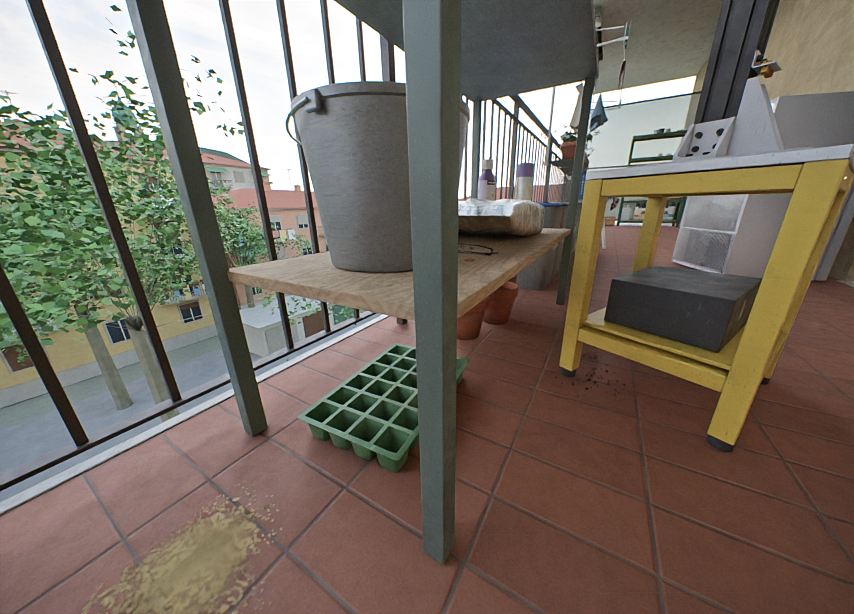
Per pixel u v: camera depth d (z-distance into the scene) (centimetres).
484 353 83.9
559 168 324.8
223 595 32.2
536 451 50.3
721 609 30.4
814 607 30.5
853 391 64.5
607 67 537.8
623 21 402.2
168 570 34.5
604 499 41.9
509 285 107.8
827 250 143.2
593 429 55.0
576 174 106.8
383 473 46.6
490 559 35.1
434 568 34.3
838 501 41.1
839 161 34.7
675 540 36.7
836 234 140.0
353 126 34.8
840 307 114.5
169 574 34.1
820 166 35.9
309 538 37.6
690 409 59.8
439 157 20.5
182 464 49.0
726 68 50.4
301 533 38.2
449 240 23.2
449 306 25.1
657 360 54.8
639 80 597.5
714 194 67.3
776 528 37.8
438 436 28.6
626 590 32.1
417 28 18.8
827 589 31.8
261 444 52.8
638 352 57.2
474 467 47.4
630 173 52.3
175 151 39.0
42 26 33.2
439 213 21.7
